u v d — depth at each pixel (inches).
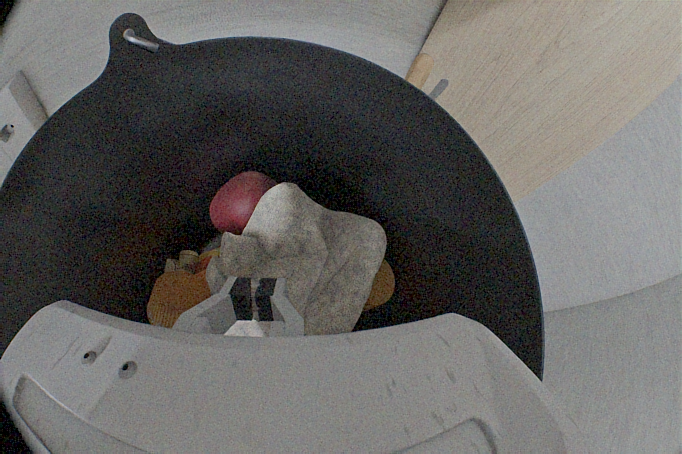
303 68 5.41
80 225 2.31
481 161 4.76
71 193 1.99
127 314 3.50
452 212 5.81
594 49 4.43
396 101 5.70
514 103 9.74
